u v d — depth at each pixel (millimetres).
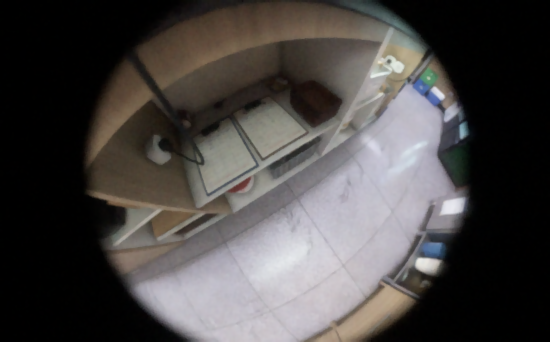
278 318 502
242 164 428
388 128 1043
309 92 466
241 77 540
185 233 655
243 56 447
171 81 85
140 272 562
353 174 871
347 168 892
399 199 763
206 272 636
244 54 440
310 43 350
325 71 395
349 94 373
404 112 1161
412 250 583
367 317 336
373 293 507
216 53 91
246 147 456
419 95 1404
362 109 739
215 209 518
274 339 420
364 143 974
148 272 577
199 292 567
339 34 126
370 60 230
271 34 99
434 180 783
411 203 736
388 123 1072
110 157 126
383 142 975
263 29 90
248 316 508
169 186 296
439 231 410
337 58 314
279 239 730
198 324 441
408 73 497
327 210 785
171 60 70
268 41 105
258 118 508
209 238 734
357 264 621
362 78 290
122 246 238
